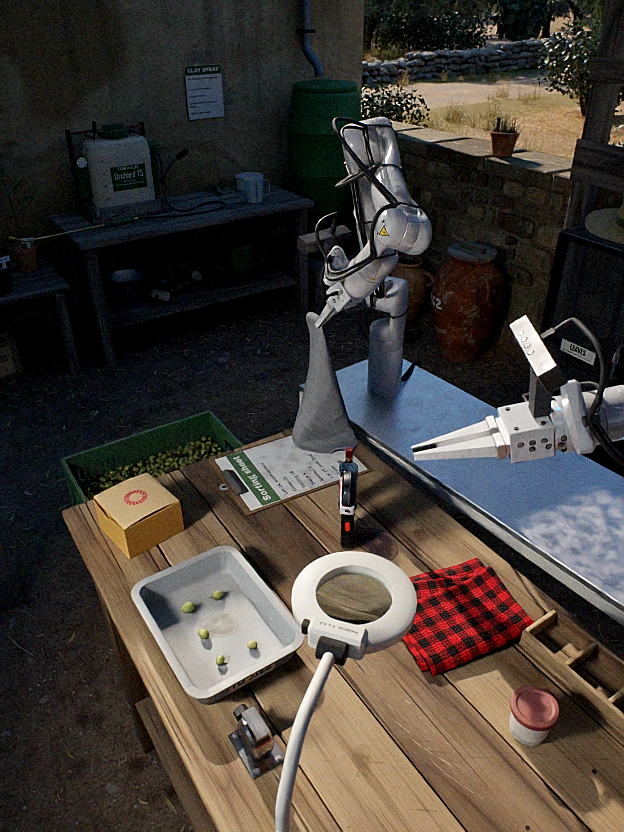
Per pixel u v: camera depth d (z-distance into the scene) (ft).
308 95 12.935
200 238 14.418
